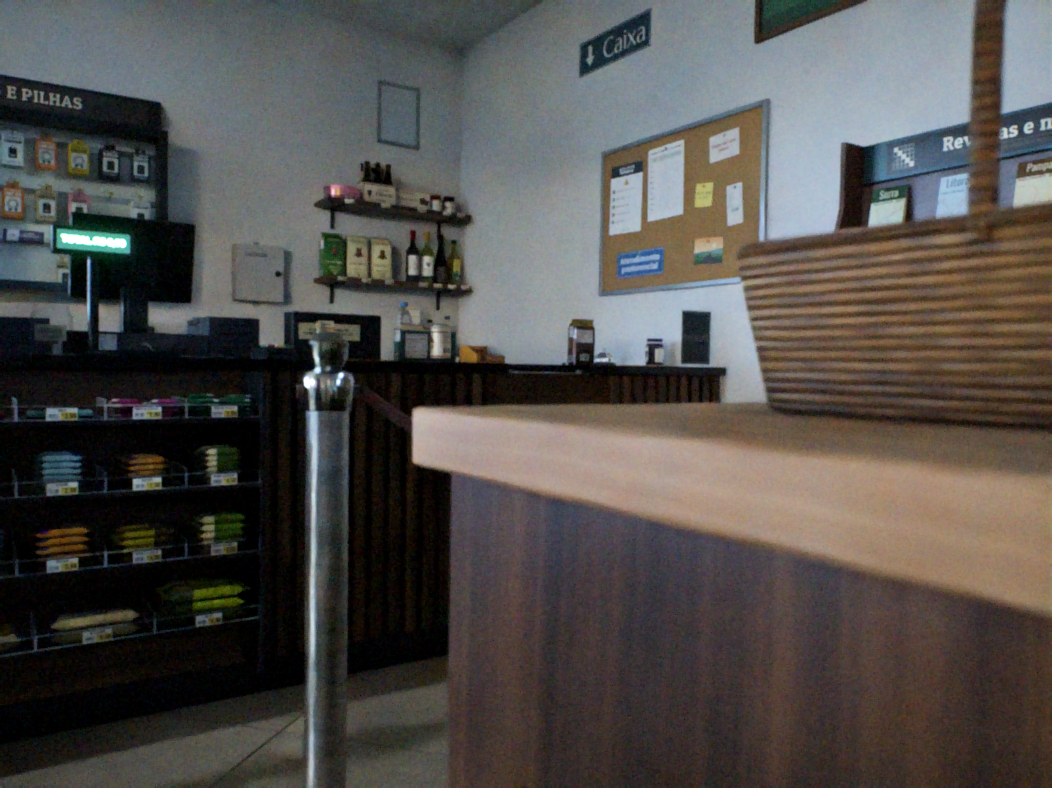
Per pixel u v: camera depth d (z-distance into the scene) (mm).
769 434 382
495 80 4576
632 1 3628
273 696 2284
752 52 3074
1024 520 242
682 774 388
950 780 282
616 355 3732
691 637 383
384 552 2479
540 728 485
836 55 2777
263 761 1911
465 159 4858
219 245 4175
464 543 559
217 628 2045
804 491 306
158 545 1975
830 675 321
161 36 3992
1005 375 445
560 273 4083
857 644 311
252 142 4245
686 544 385
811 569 328
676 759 391
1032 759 260
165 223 2454
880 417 509
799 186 2904
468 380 2615
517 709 505
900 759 297
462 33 4616
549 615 477
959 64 2432
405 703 2252
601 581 437
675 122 3412
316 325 2620
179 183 4061
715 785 371
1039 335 428
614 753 429
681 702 388
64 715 2046
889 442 348
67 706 2049
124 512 2085
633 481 385
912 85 2554
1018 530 244
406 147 4714
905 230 473
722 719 367
